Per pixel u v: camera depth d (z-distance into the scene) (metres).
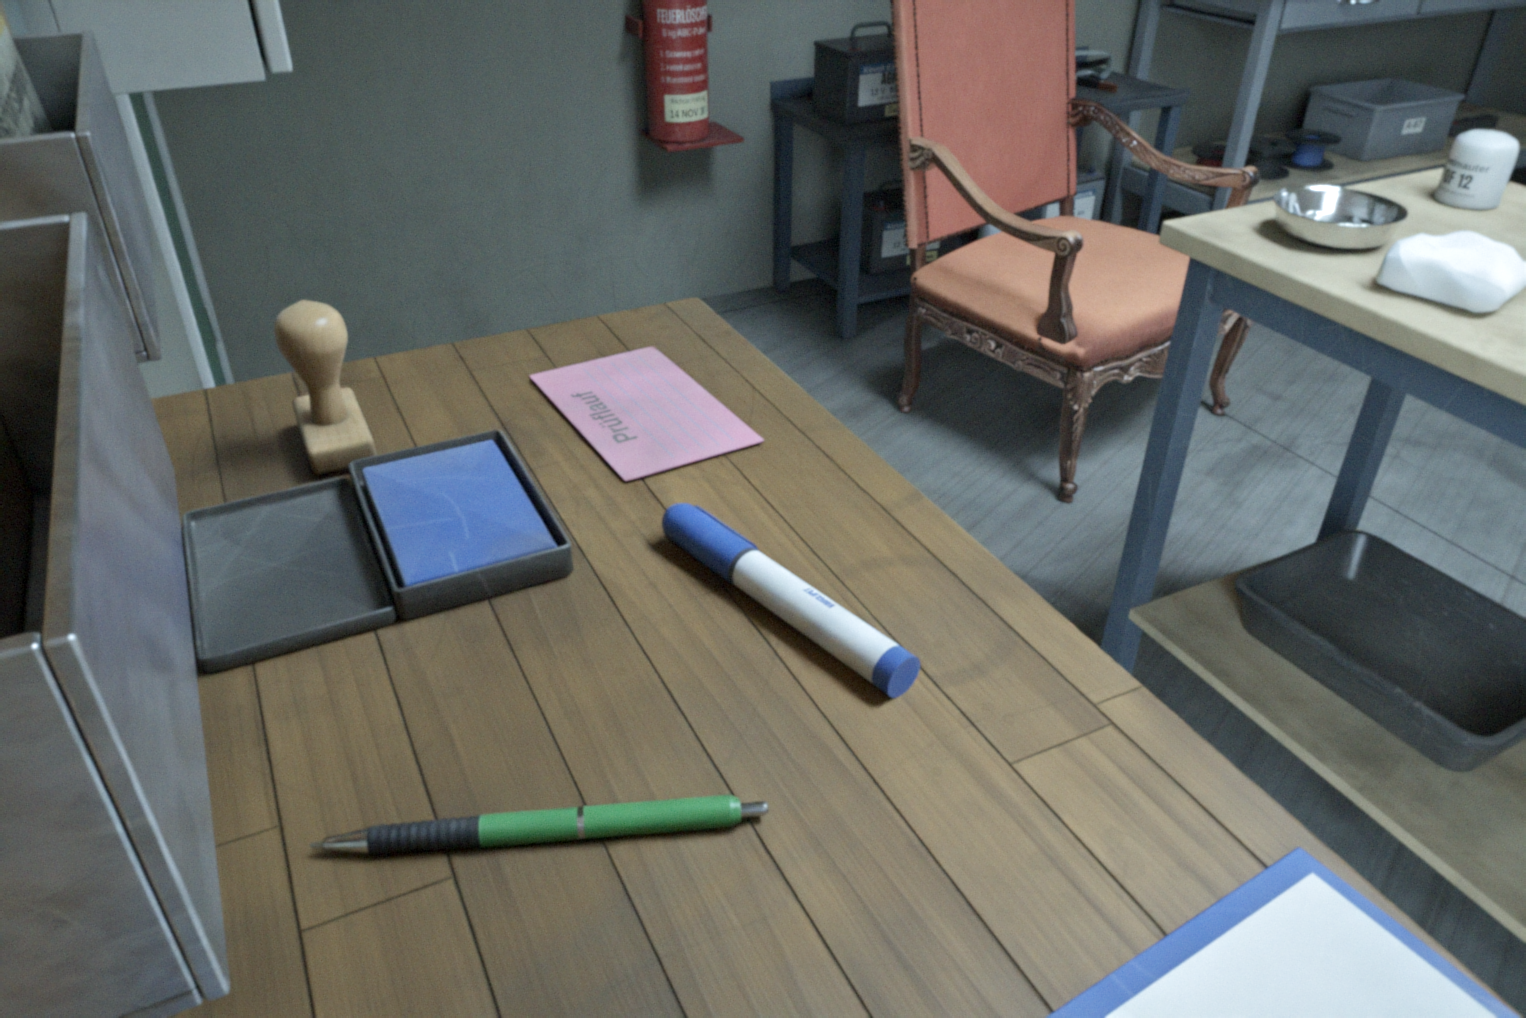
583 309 3.178
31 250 0.268
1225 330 2.515
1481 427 1.153
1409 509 2.376
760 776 0.372
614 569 0.469
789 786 0.368
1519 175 4.369
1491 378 1.091
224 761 0.377
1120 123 2.634
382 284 2.889
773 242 3.328
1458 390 1.166
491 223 2.936
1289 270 1.281
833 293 3.366
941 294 2.462
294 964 0.313
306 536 0.484
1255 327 3.161
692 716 0.396
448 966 0.313
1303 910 0.324
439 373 0.623
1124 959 0.315
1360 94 3.877
